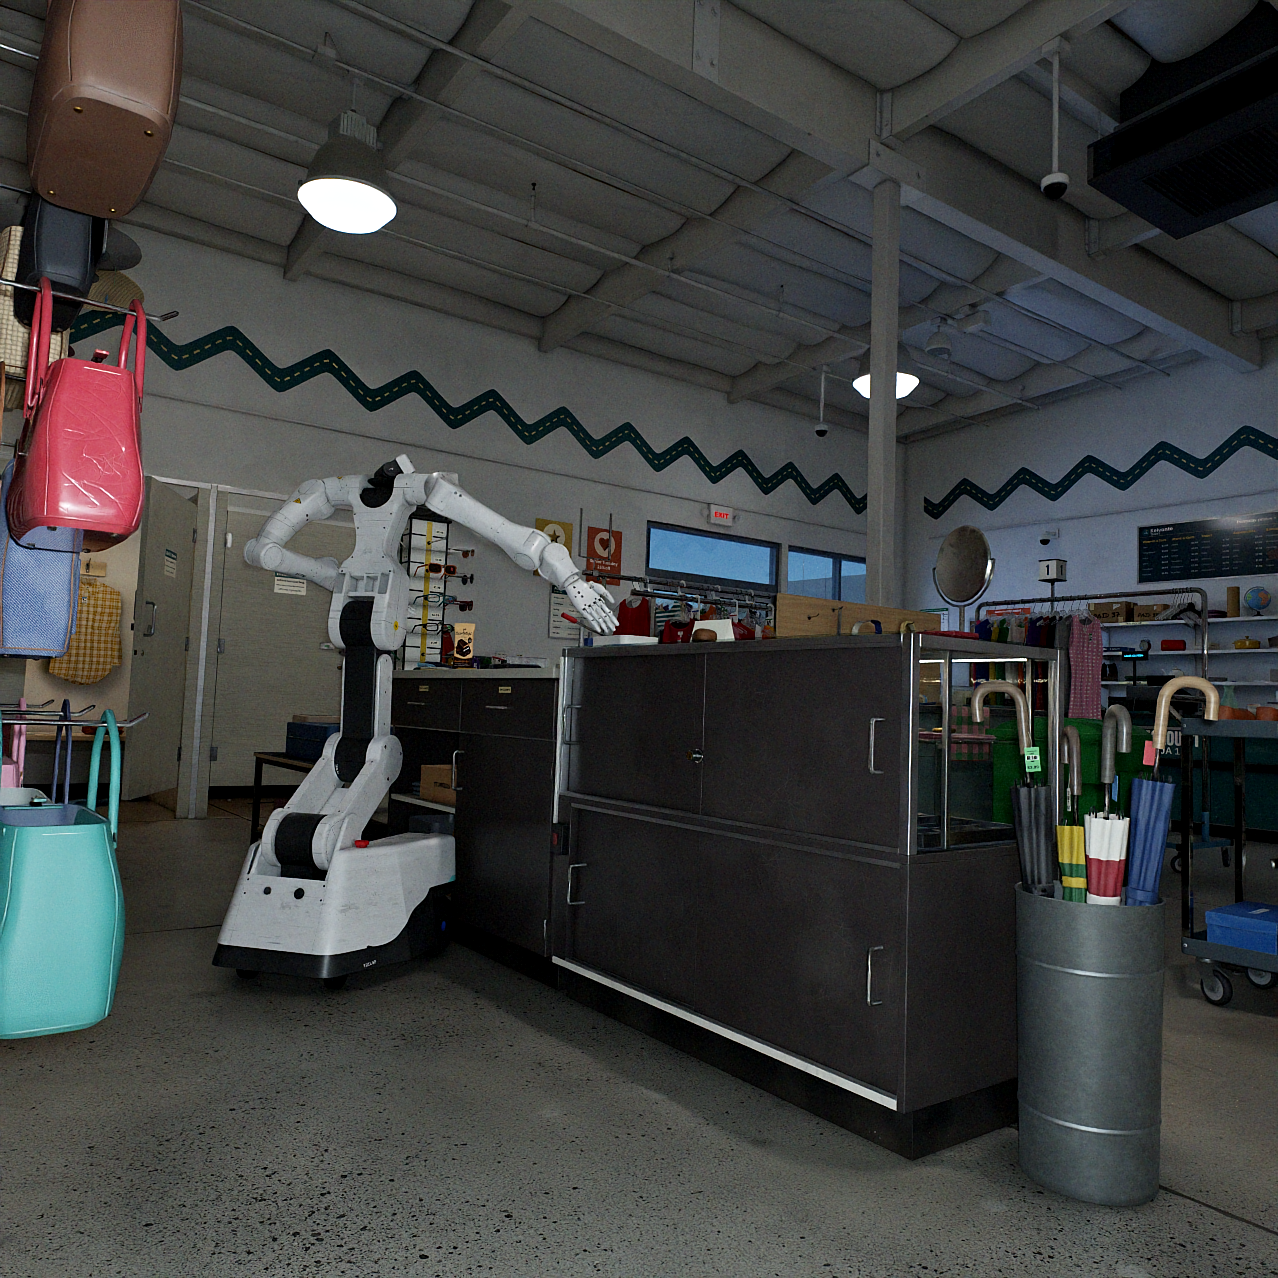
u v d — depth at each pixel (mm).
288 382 8301
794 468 11790
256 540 3158
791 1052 2024
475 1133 1883
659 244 8233
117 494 989
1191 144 5762
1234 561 9687
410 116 6275
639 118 6554
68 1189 1618
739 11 5667
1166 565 10208
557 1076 2186
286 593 6729
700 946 2279
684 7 5423
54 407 969
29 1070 2110
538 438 9717
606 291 8828
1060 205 7593
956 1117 1914
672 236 8096
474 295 9261
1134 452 10569
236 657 6522
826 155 6201
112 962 951
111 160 1096
